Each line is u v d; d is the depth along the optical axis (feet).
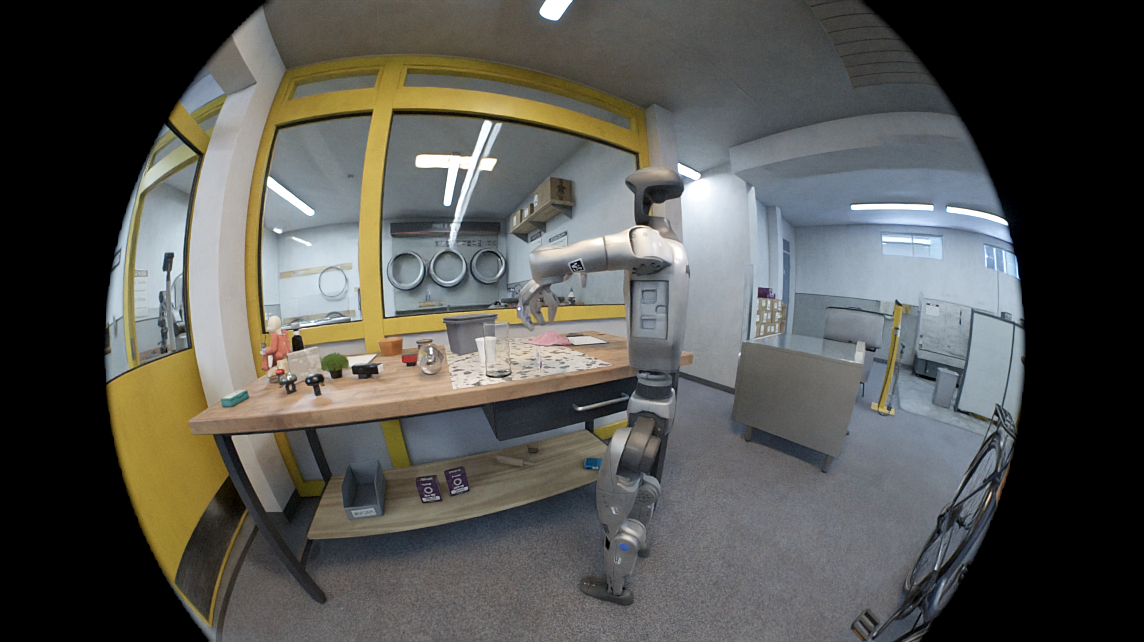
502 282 17.118
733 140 5.575
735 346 8.153
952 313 5.379
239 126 1.208
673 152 5.116
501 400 2.082
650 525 3.450
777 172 5.463
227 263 1.871
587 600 2.321
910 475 2.455
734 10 1.526
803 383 4.034
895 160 2.378
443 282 14.764
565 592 2.440
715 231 8.158
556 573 2.721
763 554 2.483
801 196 9.963
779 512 3.133
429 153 7.103
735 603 1.924
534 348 3.476
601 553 3.021
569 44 2.983
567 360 2.819
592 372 2.423
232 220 1.800
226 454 1.109
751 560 2.454
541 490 3.433
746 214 6.953
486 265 16.327
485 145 7.203
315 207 8.669
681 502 3.852
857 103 2.110
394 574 2.374
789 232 14.838
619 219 6.644
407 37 2.183
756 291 7.644
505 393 2.086
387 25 1.754
